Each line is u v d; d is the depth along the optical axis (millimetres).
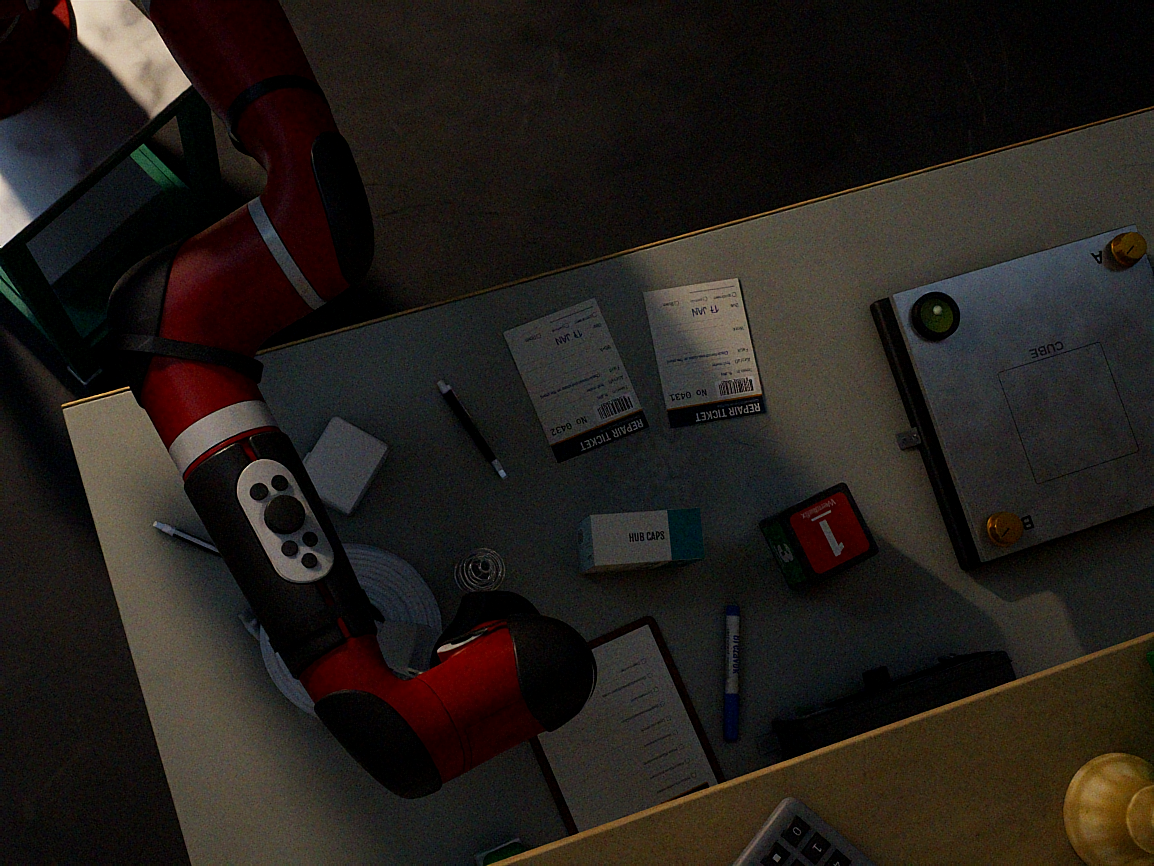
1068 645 1724
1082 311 1725
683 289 1721
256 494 1273
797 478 1707
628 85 2700
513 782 1605
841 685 1676
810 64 2760
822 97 2753
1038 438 1692
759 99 2733
